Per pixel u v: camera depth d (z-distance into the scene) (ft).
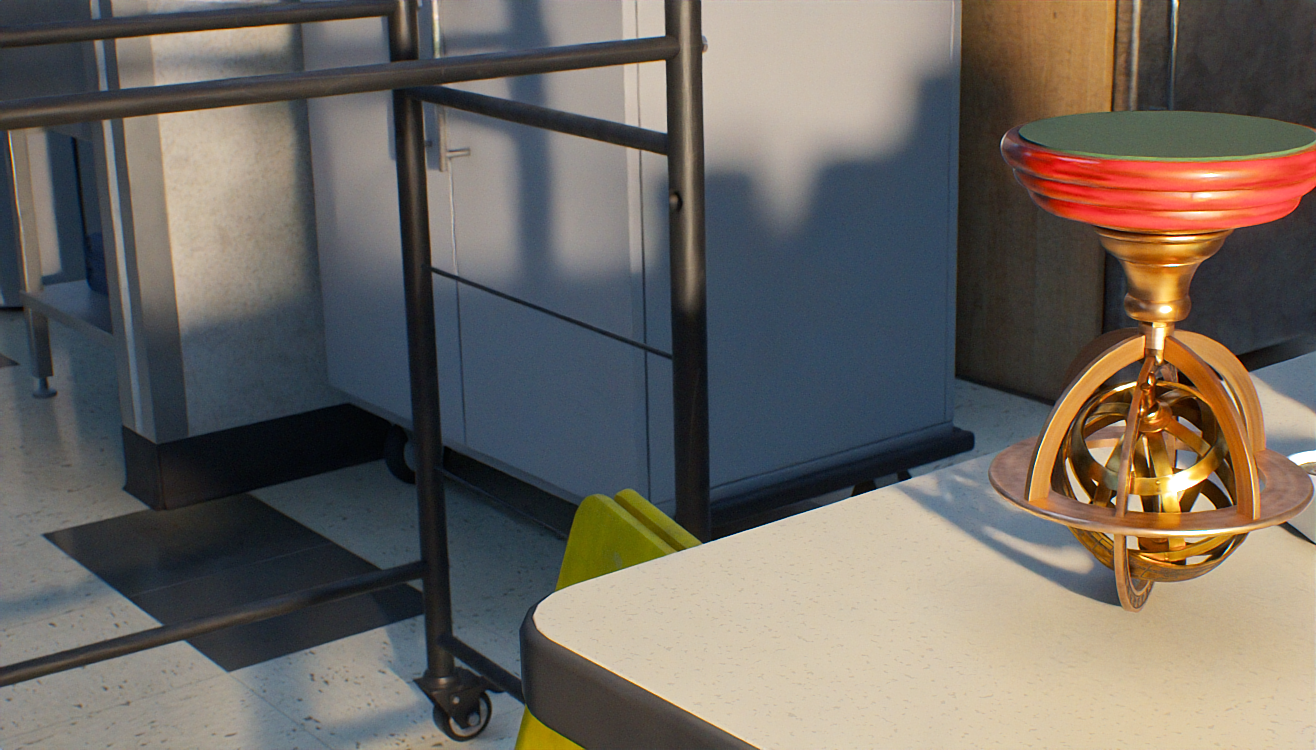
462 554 8.795
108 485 9.808
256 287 9.512
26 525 9.276
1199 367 1.785
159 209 9.117
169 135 9.076
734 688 1.750
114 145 9.064
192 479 9.503
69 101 4.148
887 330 8.272
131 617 8.182
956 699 1.719
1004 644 1.829
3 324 12.990
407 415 8.980
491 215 8.073
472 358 8.416
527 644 1.885
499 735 7.067
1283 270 11.229
